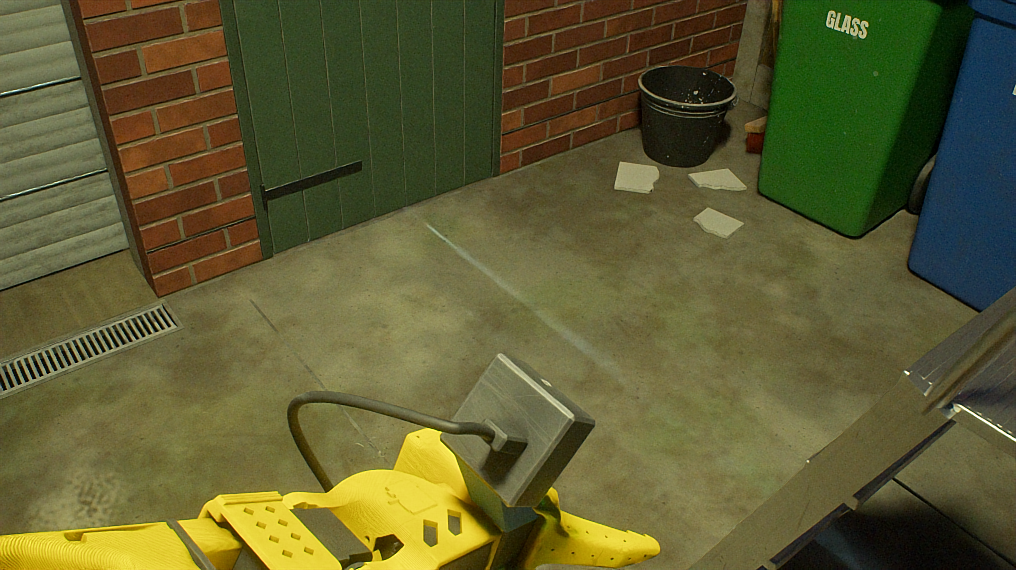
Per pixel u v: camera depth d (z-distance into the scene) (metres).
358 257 2.383
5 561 0.238
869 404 1.964
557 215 2.589
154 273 2.160
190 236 2.176
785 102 2.460
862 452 0.955
